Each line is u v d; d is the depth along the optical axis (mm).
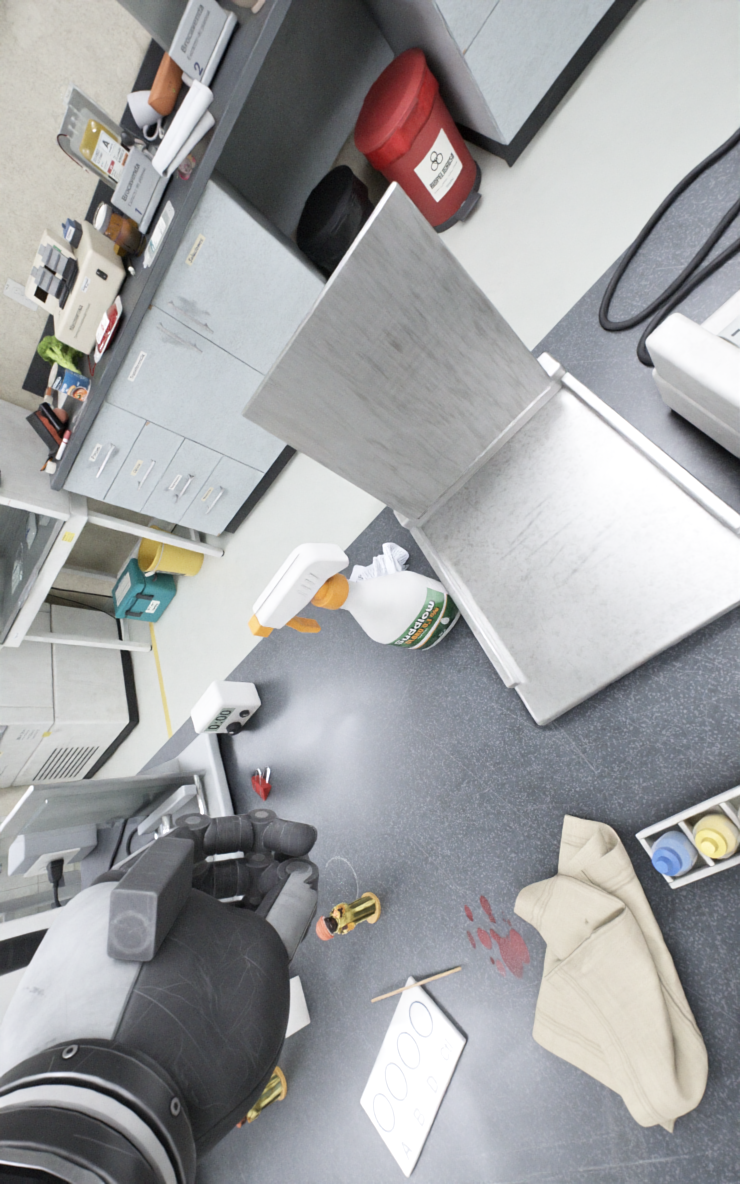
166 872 150
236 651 2400
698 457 393
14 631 2444
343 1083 521
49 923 714
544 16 1402
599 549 413
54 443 1876
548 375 433
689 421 390
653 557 384
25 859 948
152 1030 131
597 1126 364
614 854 366
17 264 1891
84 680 2910
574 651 413
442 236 1913
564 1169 374
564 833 405
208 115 1295
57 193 1782
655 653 373
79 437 1807
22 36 1486
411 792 525
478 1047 432
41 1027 134
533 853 428
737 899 332
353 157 2025
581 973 367
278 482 2405
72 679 2863
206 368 1809
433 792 507
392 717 560
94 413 1760
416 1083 459
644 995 340
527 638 443
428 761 517
